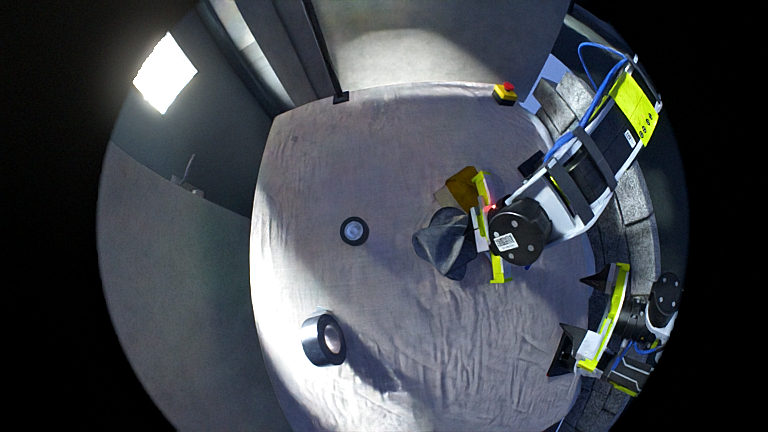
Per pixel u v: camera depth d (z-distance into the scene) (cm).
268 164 48.0
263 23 38.5
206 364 21.2
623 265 11.7
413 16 74.5
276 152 49.0
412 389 30.0
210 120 45.7
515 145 43.3
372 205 41.4
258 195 45.3
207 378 18.4
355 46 99.5
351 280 37.5
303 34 74.4
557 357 25.8
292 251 40.1
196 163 42.5
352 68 121.8
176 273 22.8
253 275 39.2
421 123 46.8
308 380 31.4
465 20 73.1
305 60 100.3
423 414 27.5
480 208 27.3
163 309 14.6
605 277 14.1
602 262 83.3
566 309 30.4
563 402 19.7
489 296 34.3
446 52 110.4
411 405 28.6
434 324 33.9
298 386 30.8
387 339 33.7
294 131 50.6
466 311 34.0
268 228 42.2
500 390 27.2
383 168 43.7
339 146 46.7
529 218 12.6
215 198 55.8
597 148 7.9
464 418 25.8
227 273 44.0
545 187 12.7
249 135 78.4
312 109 52.9
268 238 41.5
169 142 24.8
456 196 39.6
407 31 89.5
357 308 35.9
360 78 134.8
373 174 43.4
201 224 35.3
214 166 54.1
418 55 114.9
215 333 30.6
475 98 49.2
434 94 50.3
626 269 10.8
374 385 30.8
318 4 50.9
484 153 43.0
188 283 26.5
